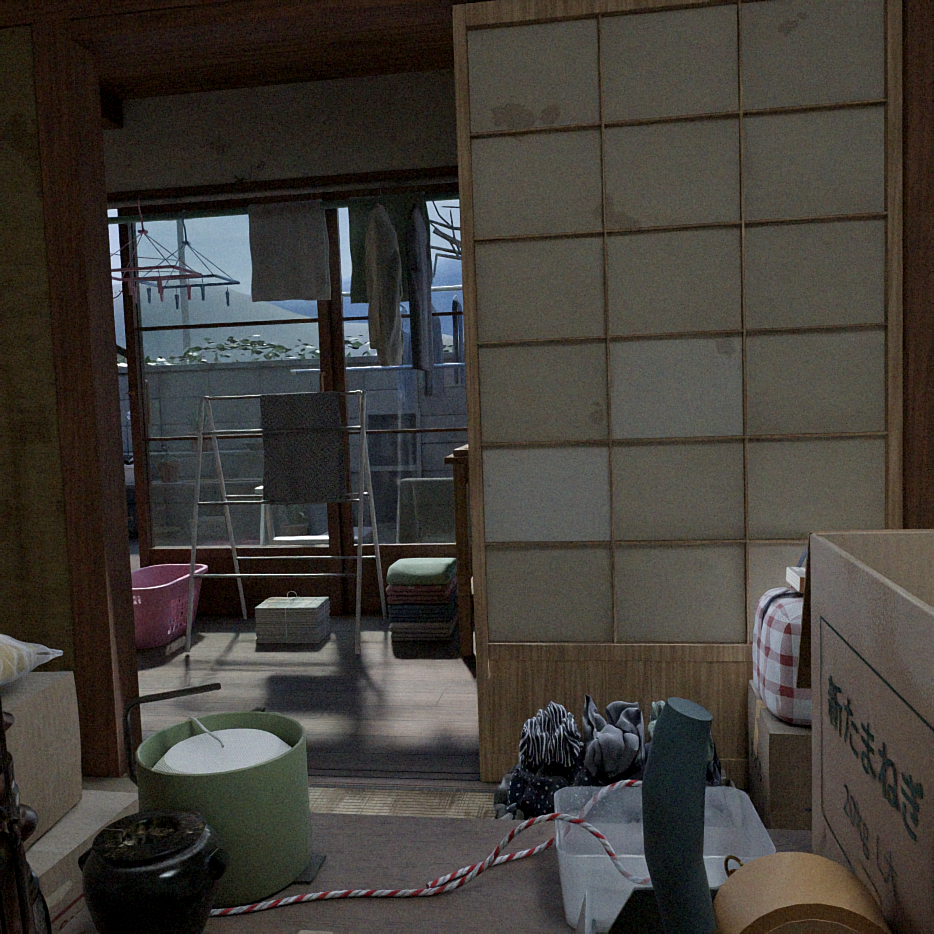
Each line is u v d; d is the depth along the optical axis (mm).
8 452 2239
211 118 3735
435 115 3593
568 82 2002
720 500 2024
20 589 2264
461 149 2024
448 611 3389
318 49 3326
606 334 2012
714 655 2028
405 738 2441
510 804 1812
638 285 2014
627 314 2023
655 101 1977
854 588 560
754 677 1855
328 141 3667
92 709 2247
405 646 3345
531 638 2116
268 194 3293
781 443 1994
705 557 2039
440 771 2206
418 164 3619
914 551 664
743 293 1959
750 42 1937
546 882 679
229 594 3919
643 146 1988
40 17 2120
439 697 2763
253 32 2119
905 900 478
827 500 1989
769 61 1934
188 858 568
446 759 2289
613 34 1979
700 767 483
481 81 2031
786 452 1994
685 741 479
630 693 2073
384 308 3239
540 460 2079
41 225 2177
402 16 2061
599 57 1974
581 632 2097
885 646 502
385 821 787
